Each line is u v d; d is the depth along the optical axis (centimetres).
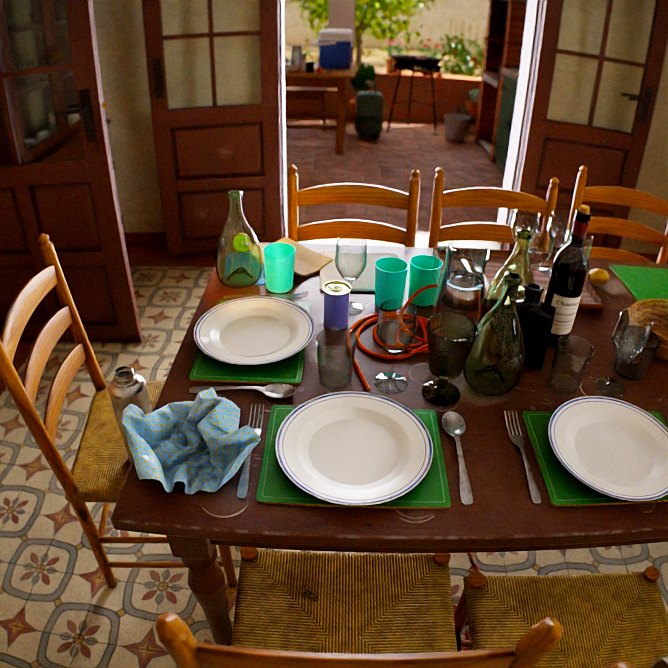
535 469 84.2
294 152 496.5
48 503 165.1
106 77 269.6
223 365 104.7
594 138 266.5
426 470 80.8
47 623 130.2
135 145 292.5
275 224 310.5
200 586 92.5
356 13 894.0
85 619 132.8
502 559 152.9
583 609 94.5
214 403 84.3
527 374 104.7
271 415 93.5
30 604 134.4
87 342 138.7
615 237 294.1
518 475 83.3
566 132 268.6
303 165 462.1
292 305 119.3
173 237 305.4
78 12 160.4
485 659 50.7
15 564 144.7
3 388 212.1
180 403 88.8
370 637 92.2
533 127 271.5
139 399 113.5
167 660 125.4
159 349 237.8
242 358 103.9
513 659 52.1
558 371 105.6
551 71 252.8
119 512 75.8
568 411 92.1
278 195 300.7
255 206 302.7
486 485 81.7
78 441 189.5
